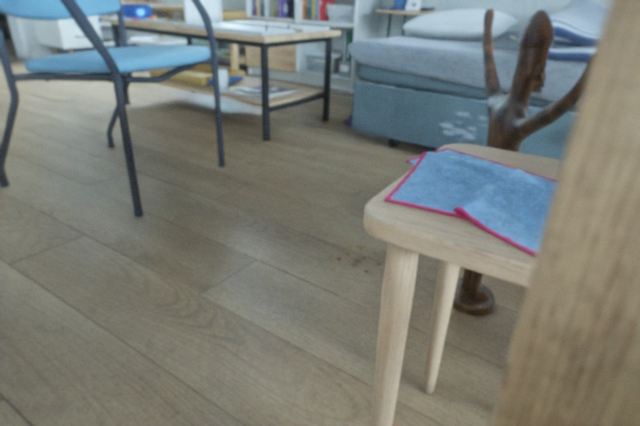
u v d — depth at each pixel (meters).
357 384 0.827
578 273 0.165
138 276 1.111
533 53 0.808
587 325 0.170
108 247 1.229
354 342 0.925
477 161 0.591
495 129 0.876
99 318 0.969
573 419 0.186
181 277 1.112
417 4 2.833
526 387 0.193
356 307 1.028
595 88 0.143
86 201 1.481
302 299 1.048
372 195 1.601
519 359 0.190
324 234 1.331
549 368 0.184
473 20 1.997
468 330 0.971
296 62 3.437
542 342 0.182
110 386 0.808
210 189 1.601
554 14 1.641
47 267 1.136
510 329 0.980
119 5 1.658
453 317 1.008
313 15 3.262
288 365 0.863
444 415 0.775
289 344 0.914
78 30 3.865
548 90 1.594
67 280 1.089
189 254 1.208
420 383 0.835
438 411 0.781
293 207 1.491
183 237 1.289
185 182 1.651
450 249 0.401
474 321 0.999
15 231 1.292
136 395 0.792
